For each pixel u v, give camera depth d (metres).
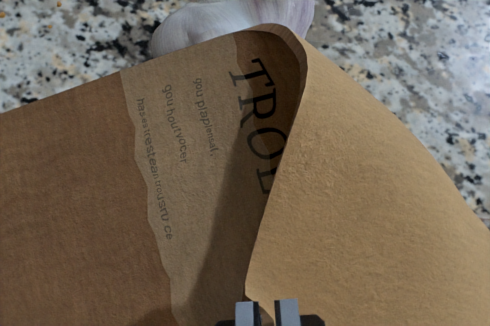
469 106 0.395
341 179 0.286
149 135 0.343
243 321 0.252
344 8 0.406
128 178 0.344
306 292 0.287
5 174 0.362
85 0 0.402
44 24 0.397
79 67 0.392
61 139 0.356
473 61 0.401
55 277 0.348
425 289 0.280
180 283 0.333
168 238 0.335
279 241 0.289
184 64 0.340
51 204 0.353
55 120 0.358
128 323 0.338
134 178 0.343
